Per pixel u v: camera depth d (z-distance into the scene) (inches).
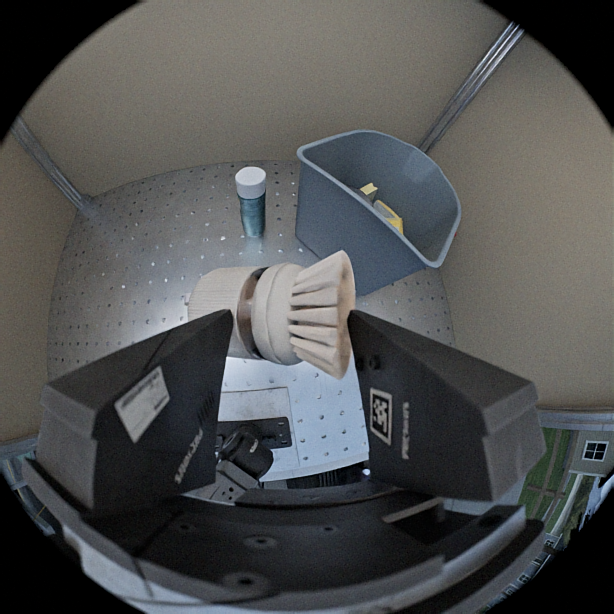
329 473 46.16
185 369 2.06
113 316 14.09
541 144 5.09
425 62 7.29
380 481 2.14
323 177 10.38
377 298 20.29
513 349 12.90
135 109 8.26
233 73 9.14
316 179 10.92
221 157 19.93
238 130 16.53
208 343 2.86
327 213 13.16
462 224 18.18
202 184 19.54
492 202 13.28
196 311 4.67
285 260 19.22
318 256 19.92
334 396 17.10
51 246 10.50
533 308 10.68
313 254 19.98
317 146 10.75
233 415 14.46
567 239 6.19
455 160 16.01
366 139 13.54
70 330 11.90
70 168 8.70
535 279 10.24
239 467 8.86
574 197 4.28
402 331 2.77
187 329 2.53
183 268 16.95
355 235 12.98
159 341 1.98
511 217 11.57
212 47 5.54
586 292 5.02
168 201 18.15
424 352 1.98
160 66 5.17
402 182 17.58
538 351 9.94
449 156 16.62
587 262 4.62
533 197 8.43
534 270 10.23
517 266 12.09
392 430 2.13
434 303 21.94
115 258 15.28
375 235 11.50
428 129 16.63
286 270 4.44
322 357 3.59
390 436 2.13
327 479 42.57
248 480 8.00
